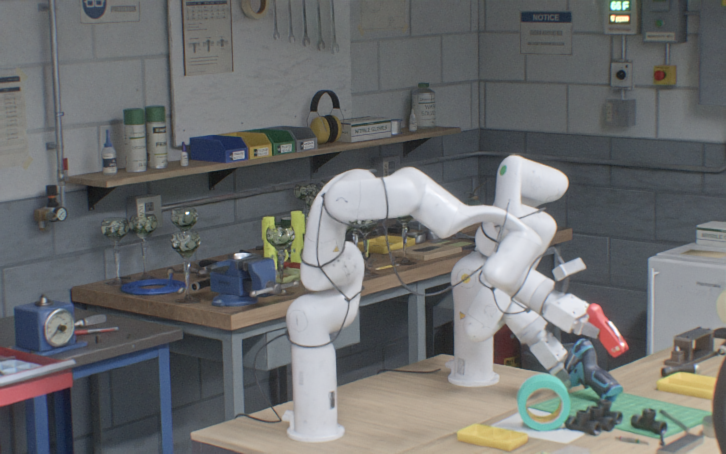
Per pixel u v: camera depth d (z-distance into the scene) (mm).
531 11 6256
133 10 4997
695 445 3227
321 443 3355
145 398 5206
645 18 5855
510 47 6350
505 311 3634
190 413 5376
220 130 5308
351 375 6025
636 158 6049
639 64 5980
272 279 4542
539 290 3225
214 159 5132
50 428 4907
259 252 5431
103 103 4944
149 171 4927
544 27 6228
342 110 5784
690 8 5808
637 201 6074
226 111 5321
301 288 4808
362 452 3287
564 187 3642
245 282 4565
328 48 5690
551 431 3357
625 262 6149
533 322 3624
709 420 3306
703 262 5375
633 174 6068
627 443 3265
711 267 5333
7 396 3682
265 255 5038
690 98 5862
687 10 5817
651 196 6031
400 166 6097
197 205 5303
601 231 6198
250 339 4679
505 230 3551
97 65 4910
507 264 3186
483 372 3793
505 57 6372
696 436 3250
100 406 4999
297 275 4884
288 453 3290
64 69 4812
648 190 6037
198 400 5401
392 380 3853
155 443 5263
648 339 5534
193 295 4736
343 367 5984
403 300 5579
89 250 4960
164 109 4981
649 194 6035
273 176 5578
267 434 3427
